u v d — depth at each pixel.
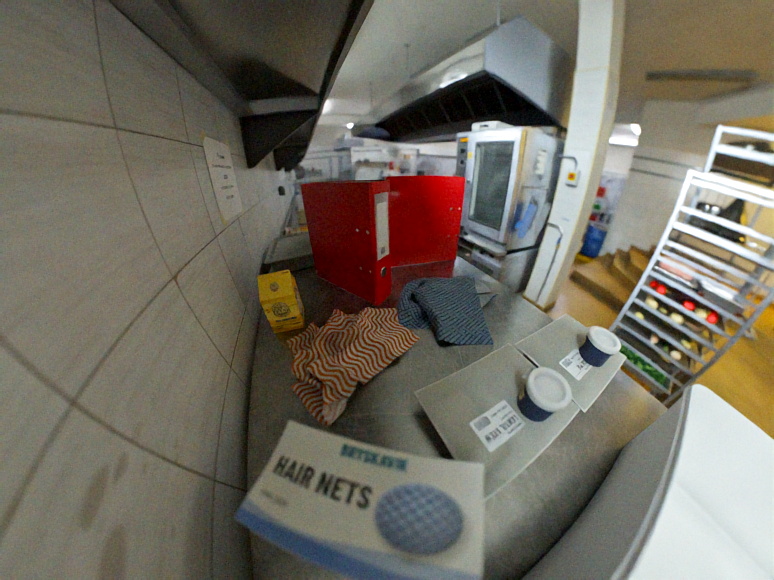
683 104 1.116
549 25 1.076
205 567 0.084
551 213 1.639
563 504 0.160
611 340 0.285
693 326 0.555
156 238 0.187
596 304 2.061
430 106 2.454
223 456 0.205
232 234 0.471
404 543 0.104
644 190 2.122
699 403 0.113
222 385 0.276
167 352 0.176
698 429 0.107
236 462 0.226
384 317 0.519
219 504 0.151
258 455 0.239
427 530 0.112
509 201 1.448
